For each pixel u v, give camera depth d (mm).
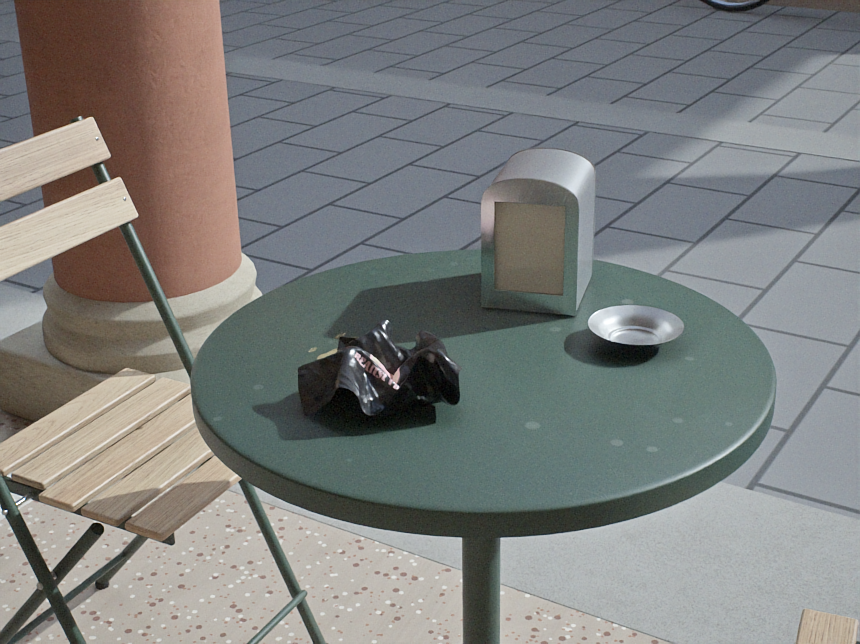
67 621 1643
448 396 1217
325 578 2198
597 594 2143
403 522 1081
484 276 1423
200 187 2517
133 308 2537
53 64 2371
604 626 2067
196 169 2497
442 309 1439
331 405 1237
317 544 2291
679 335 1317
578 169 1422
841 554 2235
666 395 1243
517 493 1087
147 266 1882
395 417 1212
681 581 2172
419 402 1217
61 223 1755
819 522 2326
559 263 1398
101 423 1773
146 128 2409
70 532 2339
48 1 2320
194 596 2158
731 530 2308
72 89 2375
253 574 2212
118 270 2514
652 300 1452
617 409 1219
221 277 2625
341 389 1267
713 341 1352
